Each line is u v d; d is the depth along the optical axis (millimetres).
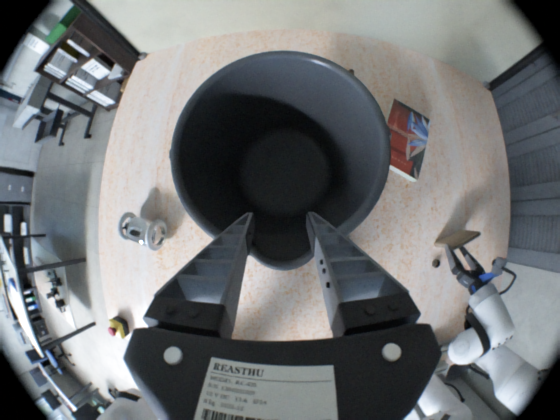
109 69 887
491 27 169
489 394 381
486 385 464
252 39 521
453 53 394
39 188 1496
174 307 62
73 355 1416
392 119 458
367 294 85
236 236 116
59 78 614
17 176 1128
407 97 480
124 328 511
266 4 398
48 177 1462
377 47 489
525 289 508
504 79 324
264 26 502
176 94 535
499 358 149
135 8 291
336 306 69
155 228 466
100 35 486
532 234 371
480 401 392
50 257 1075
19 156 1059
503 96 460
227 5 391
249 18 460
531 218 387
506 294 672
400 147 455
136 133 544
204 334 58
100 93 1033
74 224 1367
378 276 80
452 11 220
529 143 362
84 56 598
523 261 403
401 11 323
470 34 262
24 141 1097
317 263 112
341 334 60
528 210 404
